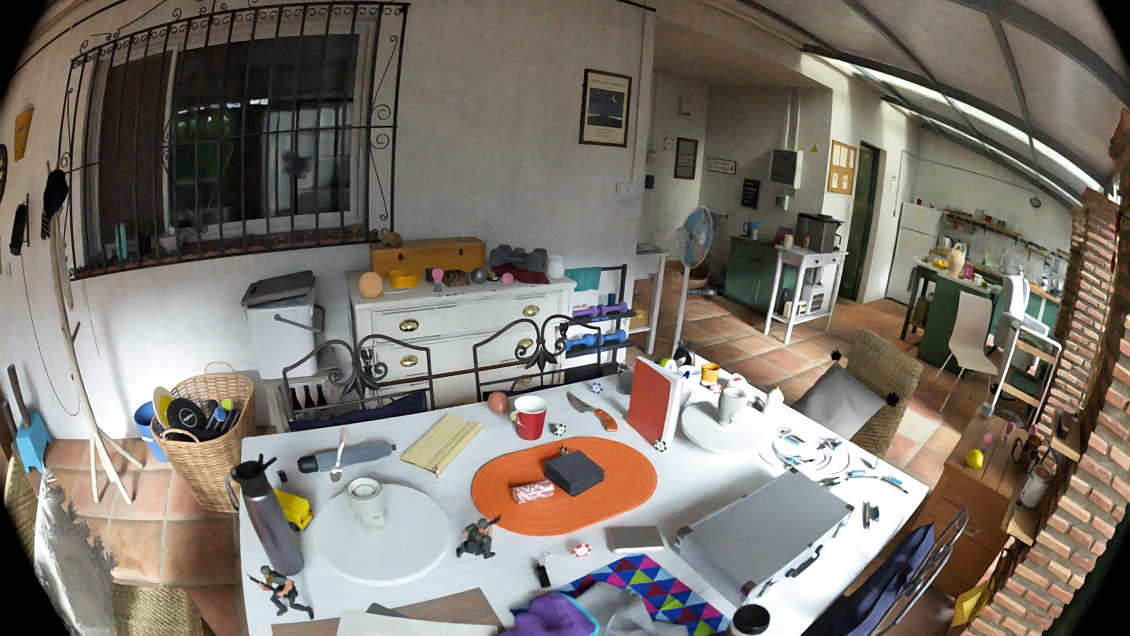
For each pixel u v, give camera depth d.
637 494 1.034
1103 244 1.271
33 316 1.129
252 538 0.725
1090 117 0.810
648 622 0.676
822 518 0.861
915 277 4.134
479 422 1.294
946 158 5.153
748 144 5.033
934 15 1.290
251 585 0.609
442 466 1.076
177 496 1.511
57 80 0.859
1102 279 1.310
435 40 2.136
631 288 3.305
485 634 0.647
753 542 0.811
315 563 0.720
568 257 2.967
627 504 1.000
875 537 0.850
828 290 4.853
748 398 1.519
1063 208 3.396
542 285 2.153
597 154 2.844
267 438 1.057
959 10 1.060
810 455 1.198
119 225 1.405
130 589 0.589
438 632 0.634
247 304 1.675
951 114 3.437
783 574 0.758
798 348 3.981
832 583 0.740
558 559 0.843
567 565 0.829
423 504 0.872
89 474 1.278
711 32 2.986
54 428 1.293
